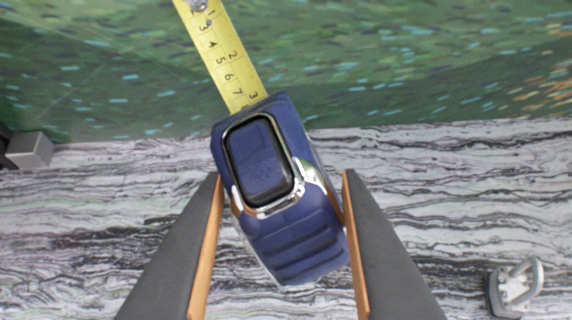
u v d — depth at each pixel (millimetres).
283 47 460
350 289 475
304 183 183
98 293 491
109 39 445
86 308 483
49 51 457
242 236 208
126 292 489
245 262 498
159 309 140
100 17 421
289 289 479
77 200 556
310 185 184
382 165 553
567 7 423
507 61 485
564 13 429
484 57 479
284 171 179
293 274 197
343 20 431
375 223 170
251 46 458
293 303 471
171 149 587
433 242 496
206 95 523
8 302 492
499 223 503
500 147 555
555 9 425
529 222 501
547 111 566
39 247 525
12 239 533
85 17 421
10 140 570
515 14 429
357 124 581
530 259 388
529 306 453
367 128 584
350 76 501
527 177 531
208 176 199
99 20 424
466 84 517
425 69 493
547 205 510
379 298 141
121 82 500
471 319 451
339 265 201
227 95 248
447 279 473
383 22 434
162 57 468
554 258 477
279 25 435
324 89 519
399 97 535
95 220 539
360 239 164
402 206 522
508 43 462
